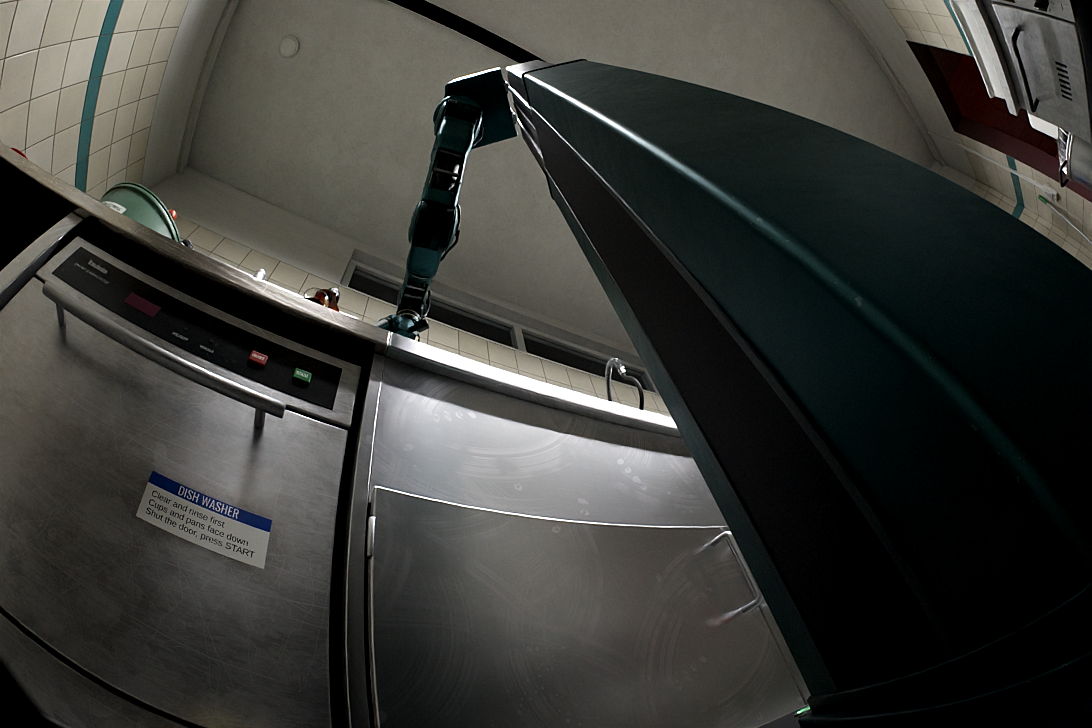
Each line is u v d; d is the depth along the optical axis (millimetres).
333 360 601
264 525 337
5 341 188
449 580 386
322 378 559
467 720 248
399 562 374
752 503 203
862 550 104
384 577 348
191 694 133
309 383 536
